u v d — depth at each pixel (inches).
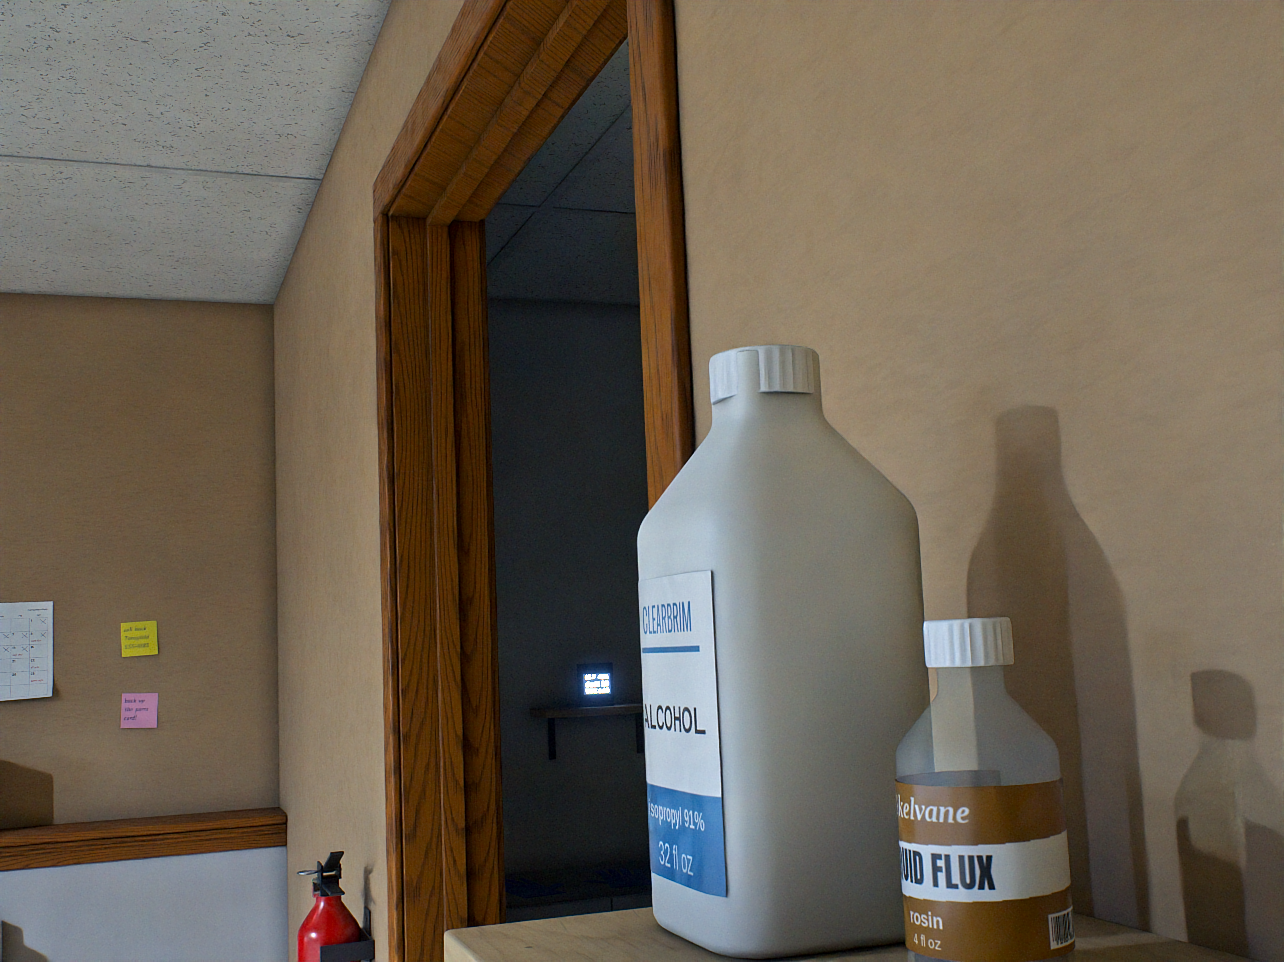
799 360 19.36
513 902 110.65
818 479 18.50
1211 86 17.10
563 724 128.96
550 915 109.28
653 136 34.04
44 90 80.24
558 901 110.44
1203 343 17.23
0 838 110.84
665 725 18.99
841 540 18.19
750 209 29.83
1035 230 20.43
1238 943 16.69
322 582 96.90
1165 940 17.54
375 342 75.78
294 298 113.51
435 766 68.92
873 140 24.89
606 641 131.38
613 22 50.46
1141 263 18.28
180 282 121.61
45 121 84.76
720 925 17.47
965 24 22.14
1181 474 17.59
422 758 68.75
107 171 93.72
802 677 17.76
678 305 33.00
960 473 22.27
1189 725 17.46
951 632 16.12
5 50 74.88
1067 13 19.73
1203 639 17.23
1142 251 18.27
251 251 113.32
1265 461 16.29
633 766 130.79
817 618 17.93
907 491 23.80
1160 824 17.95
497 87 55.82
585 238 113.63
